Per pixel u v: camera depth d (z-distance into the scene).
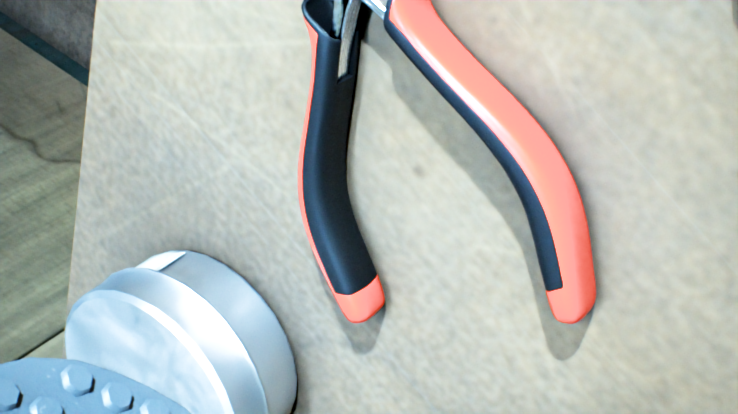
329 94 0.260
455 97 0.238
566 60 0.235
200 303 0.309
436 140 0.263
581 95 0.236
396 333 0.299
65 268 1.401
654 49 0.222
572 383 0.271
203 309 0.308
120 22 0.309
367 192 0.283
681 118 0.225
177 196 0.327
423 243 0.280
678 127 0.227
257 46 0.284
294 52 0.277
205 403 0.307
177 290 0.310
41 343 1.302
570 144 0.243
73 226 1.462
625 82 0.229
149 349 0.311
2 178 1.499
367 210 0.286
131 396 0.102
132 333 0.312
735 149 0.221
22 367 0.096
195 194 0.322
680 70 0.221
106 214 0.351
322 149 0.269
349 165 0.283
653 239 0.241
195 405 0.310
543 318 0.268
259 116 0.294
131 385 0.103
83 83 1.728
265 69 0.285
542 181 0.236
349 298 0.284
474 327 0.282
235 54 0.289
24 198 1.480
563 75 0.237
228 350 0.305
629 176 0.238
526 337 0.274
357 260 0.285
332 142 0.270
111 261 0.361
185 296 0.309
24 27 1.801
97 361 0.329
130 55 0.313
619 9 0.223
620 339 0.257
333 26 0.253
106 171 0.342
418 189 0.273
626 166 0.237
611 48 0.228
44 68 1.713
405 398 0.308
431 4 0.246
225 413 0.303
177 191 0.326
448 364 0.293
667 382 0.255
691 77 0.220
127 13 0.306
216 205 0.319
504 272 0.269
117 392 0.100
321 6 0.259
